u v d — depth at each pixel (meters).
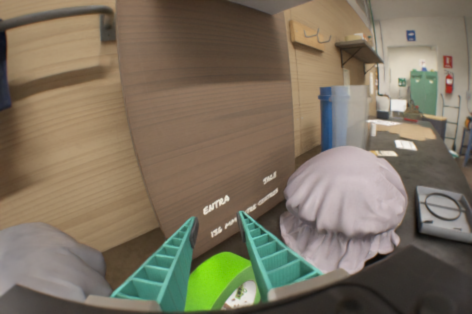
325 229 0.230
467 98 1.831
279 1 0.257
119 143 0.312
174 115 0.231
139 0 0.162
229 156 0.307
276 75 0.354
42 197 0.214
